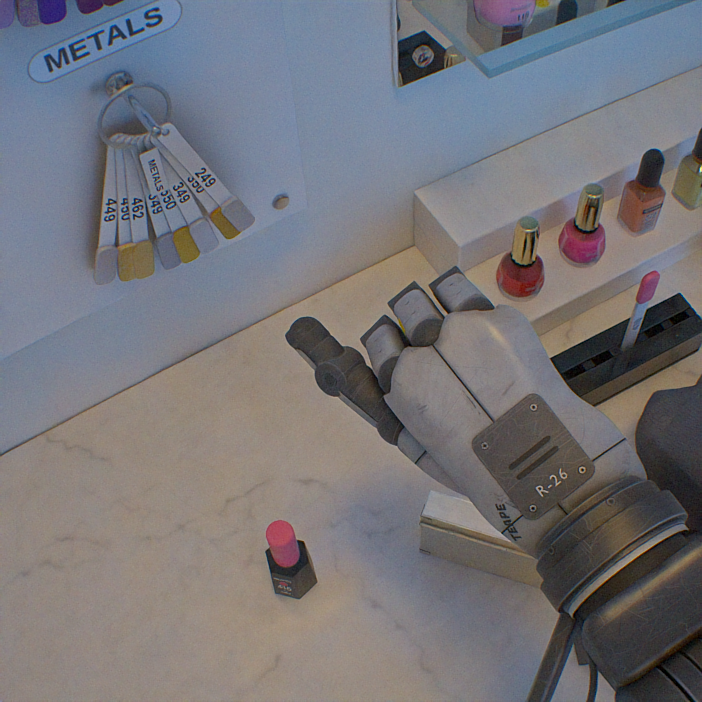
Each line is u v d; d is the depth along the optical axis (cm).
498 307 38.2
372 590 64.6
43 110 47.0
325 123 61.9
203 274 67.6
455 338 37.8
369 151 66.5
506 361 37.4
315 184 66.3
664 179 77.0
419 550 65.3
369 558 65.7
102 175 52.8
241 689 61.7
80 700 61.6
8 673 62.5
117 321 66.5
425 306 40.1
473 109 68.6
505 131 72.7
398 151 68.1
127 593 65.1
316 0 53.1
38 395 68.0
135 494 68.6
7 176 49.1
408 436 40.3
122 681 62.1
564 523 36.5
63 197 52.5
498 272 70.5
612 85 74.9
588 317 74.3
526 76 68.6
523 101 70.8
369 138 65.4
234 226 58.5
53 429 71.5
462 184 72.7
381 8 56.1
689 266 76.3
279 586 63.1
